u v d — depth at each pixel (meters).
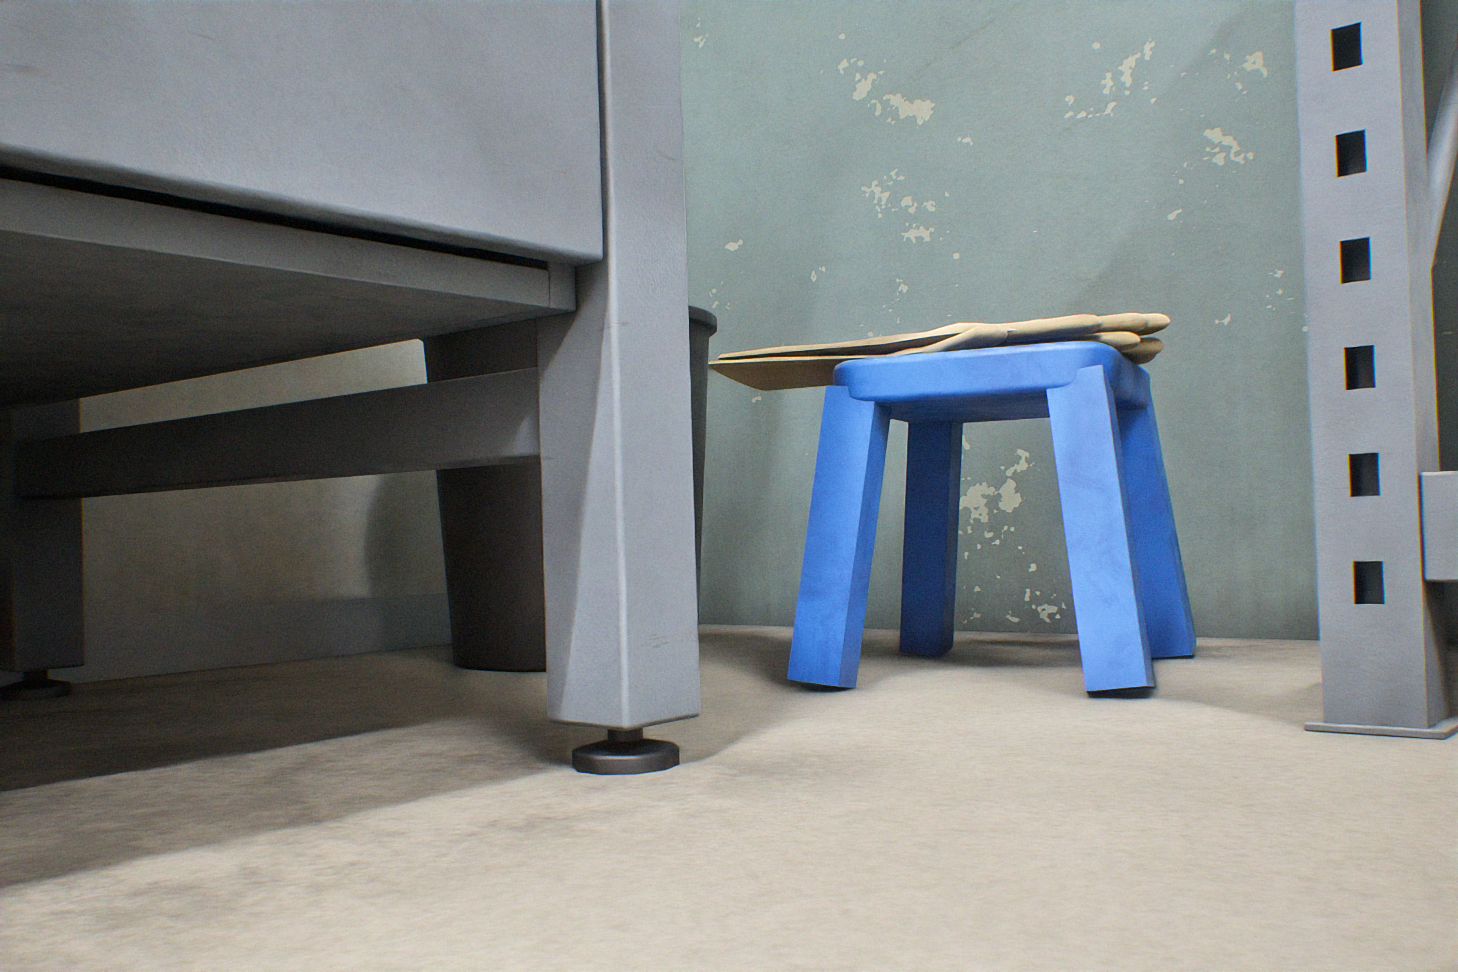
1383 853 0.417
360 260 0.509
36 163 0.406
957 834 0.460
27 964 0.347
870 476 0.876
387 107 0.497
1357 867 0.401
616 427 0.584
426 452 0.671
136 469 0.851
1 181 0.411
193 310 0.562
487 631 1.057
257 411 0.765
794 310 1.432
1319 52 0.651
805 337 1.423
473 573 1.062
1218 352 1.152
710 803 0.524
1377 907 0.361
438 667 1.105
